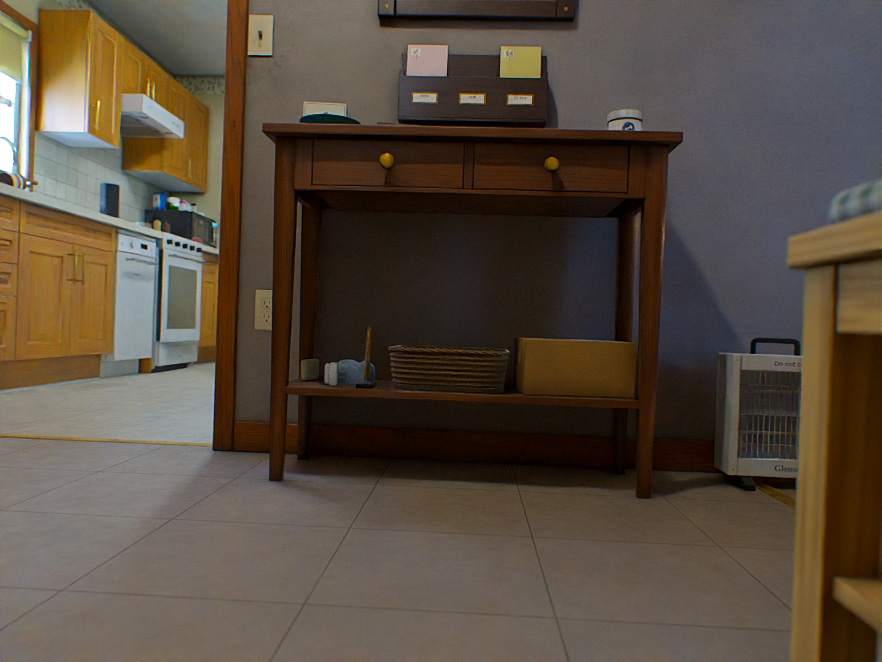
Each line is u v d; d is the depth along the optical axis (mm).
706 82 1800
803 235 597
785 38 1790
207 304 5106
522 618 851
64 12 3895
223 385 1850
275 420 1526
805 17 1787
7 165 3795
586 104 1815
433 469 1714
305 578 958
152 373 4251
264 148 1857
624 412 1735
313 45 1850
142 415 2458
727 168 1798
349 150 1514
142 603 856
